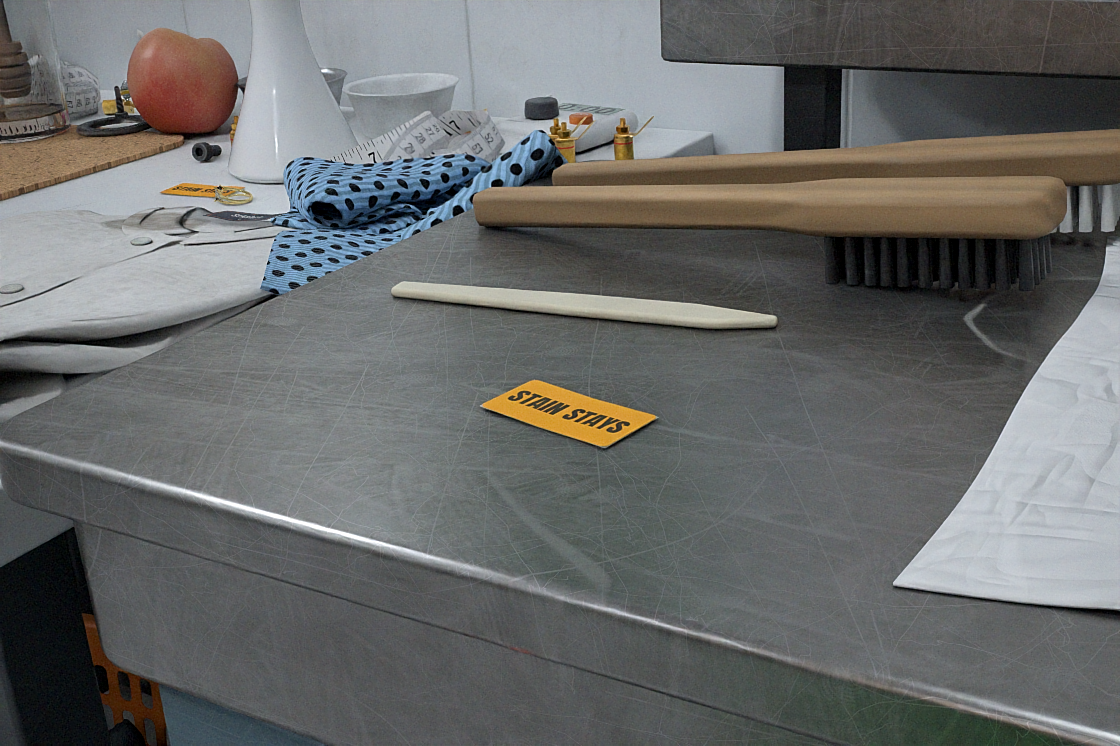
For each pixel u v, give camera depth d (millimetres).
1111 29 597
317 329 480
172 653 421
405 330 473
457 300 494
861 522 328
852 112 871
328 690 387
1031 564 303
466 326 474
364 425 399
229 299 601
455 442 384
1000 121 823
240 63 1139
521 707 348
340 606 371
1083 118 797
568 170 612
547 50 975
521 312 484
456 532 335
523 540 329
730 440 375
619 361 435
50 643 522
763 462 361
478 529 336
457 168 762
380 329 476
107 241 716
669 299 488
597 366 432
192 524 367
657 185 540
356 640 372
